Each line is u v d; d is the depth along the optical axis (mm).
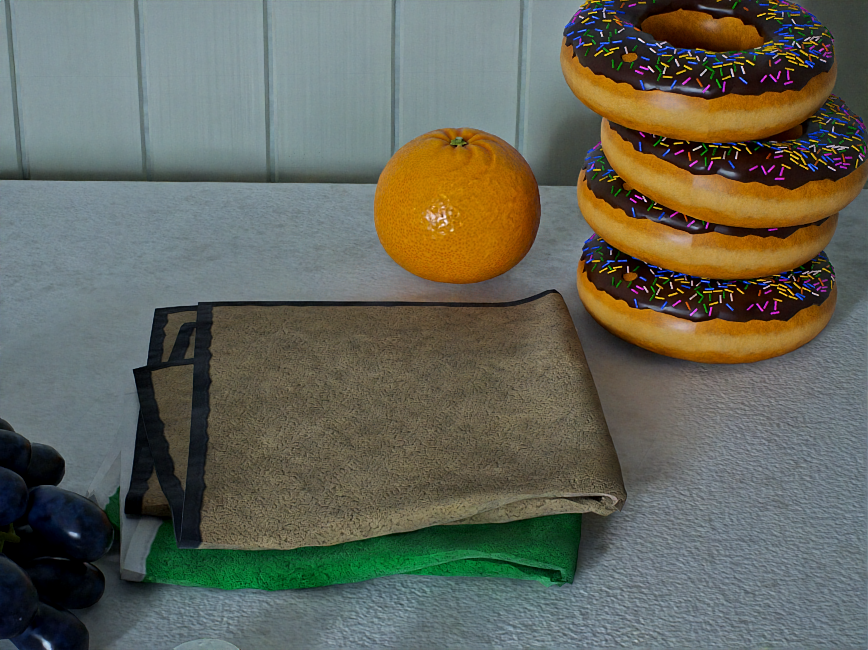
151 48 1025
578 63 784
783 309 810
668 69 762
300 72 1031
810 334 823
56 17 1017
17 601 615
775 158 775
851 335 849
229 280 885
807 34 790
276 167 1055
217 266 897
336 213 948
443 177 849
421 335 812
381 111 1041
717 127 762
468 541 683
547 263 905
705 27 822
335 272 894
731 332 806
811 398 802
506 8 1017
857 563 702
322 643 657
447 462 723
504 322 832
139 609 672
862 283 892
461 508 691
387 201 862
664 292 813
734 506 732
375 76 1032
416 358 790
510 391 767
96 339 836
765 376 817
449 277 863
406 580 689
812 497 739
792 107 767
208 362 785
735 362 817
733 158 773
